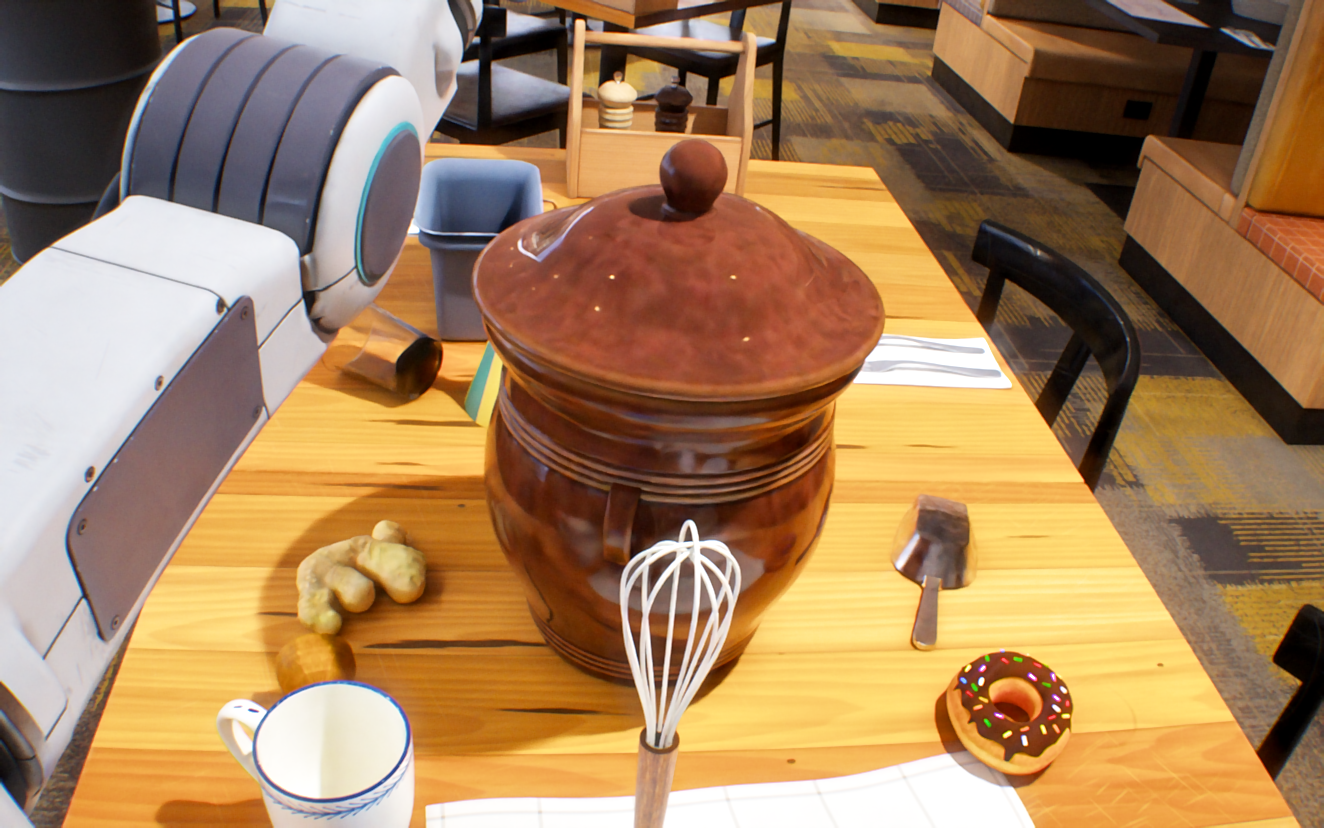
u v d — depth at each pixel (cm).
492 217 128.7
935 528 94.5
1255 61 448.2
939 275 146.0
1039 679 79.5
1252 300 275.0
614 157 152.2
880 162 400.6
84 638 26.8
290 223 34.4
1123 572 96.8
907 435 112.2
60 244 30.4
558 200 153.7
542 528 70.0
